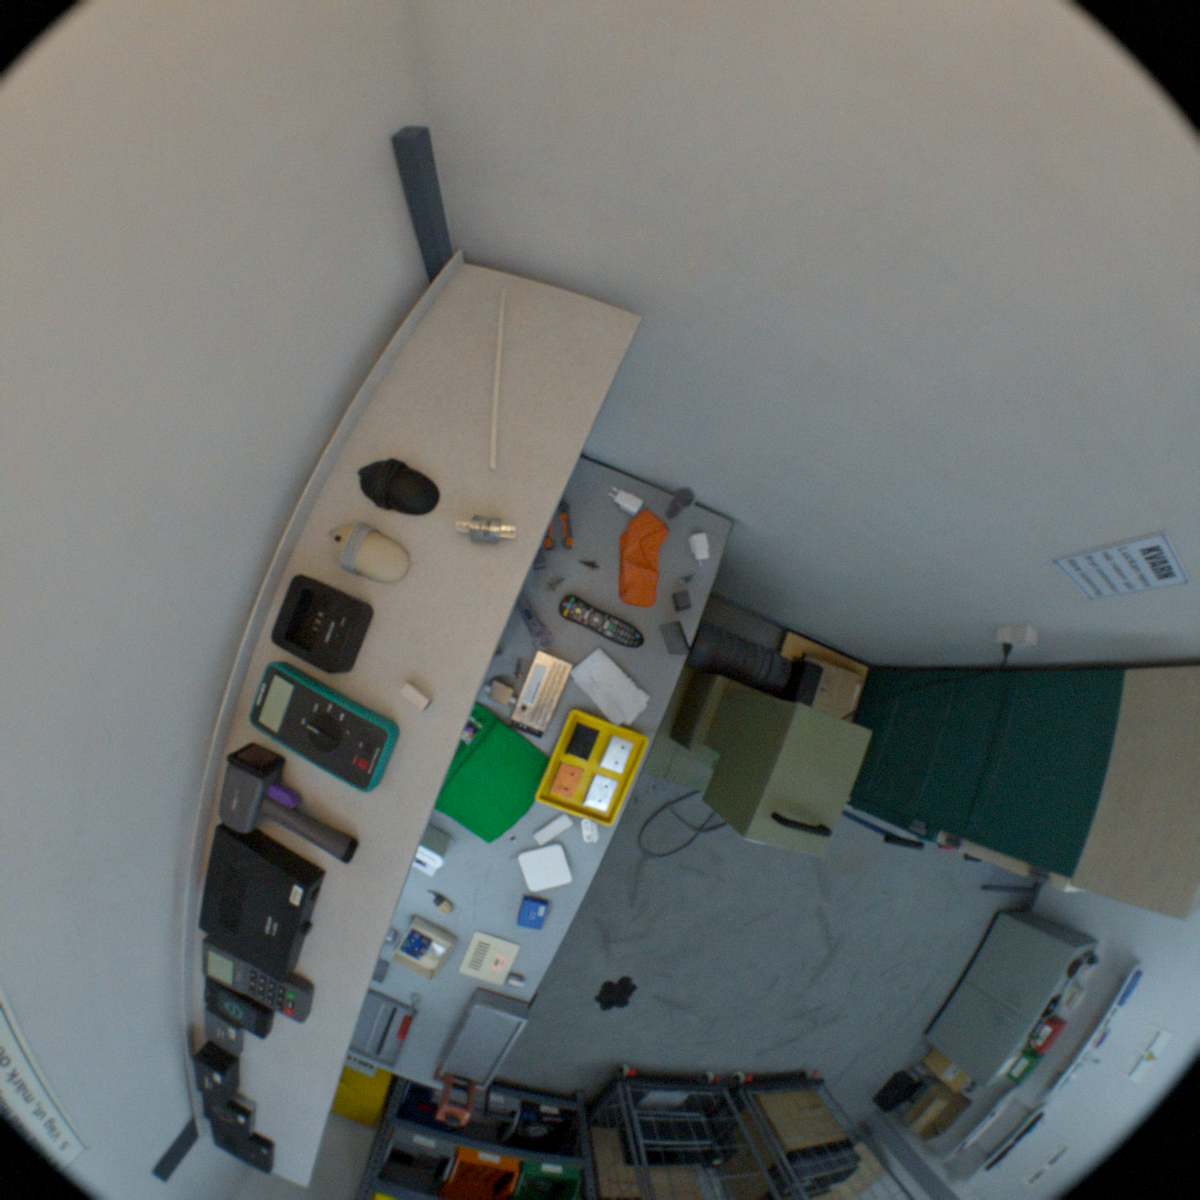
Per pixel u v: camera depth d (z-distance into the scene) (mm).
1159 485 295
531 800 1052
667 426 909
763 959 1869
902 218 291
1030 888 1956
